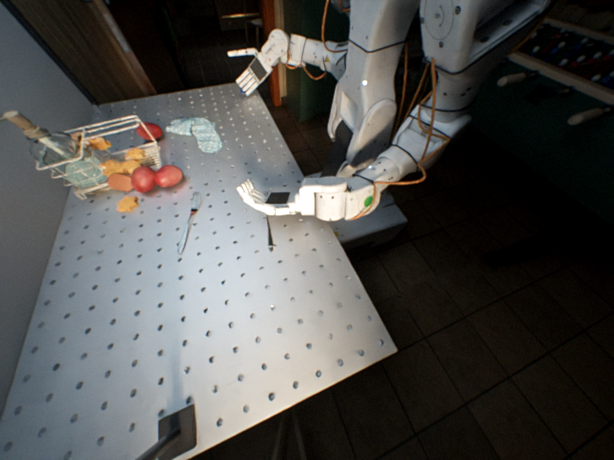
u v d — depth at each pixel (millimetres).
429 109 464
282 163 696
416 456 845
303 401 935
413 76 2444
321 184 450
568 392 962
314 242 534
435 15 298
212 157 709
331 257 511
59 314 435
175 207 591
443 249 1358
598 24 1637
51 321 428
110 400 361
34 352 403
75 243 526
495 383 978
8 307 401
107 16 797
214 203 600
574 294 1208
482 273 1272
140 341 410
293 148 1907
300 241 535
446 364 1016
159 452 279
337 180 465
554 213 1528
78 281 473
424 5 305
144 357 395
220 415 351
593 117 662
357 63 505
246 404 359
